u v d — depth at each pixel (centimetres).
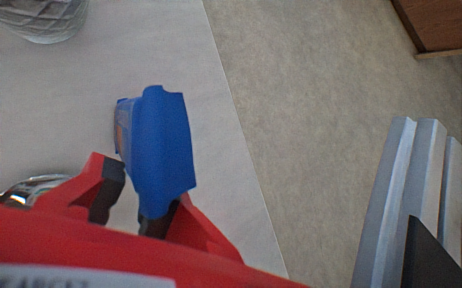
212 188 18.3
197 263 5.2
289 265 105.7
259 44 139.4
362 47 179.2
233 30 135.0
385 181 24.2
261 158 116.3
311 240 113.3
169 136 7.6
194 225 7.9
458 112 198.6
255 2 149.2
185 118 8.4
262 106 126.3
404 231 20.6
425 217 20.7
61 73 16.7
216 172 18.8
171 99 8.2
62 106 16.1
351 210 127.6
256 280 5.6
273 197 112.4
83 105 16.6
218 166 19.0
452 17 184.2
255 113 123.2
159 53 20.1
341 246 118.6
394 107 170.4
